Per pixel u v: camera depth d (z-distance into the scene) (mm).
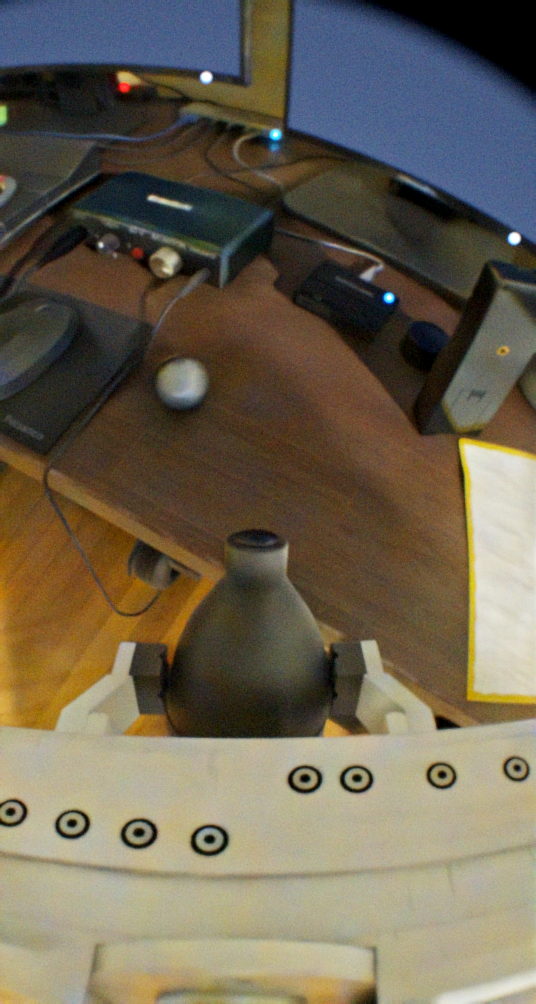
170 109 608
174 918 92
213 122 566
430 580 338
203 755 124
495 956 68
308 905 91
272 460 374
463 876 88
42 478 404
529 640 316
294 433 381
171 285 442
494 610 326
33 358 387
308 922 88
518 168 301
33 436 388
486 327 259
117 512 371
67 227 487
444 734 120
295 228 470
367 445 375
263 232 419
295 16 285
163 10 326
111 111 586
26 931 85
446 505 356
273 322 420
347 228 447
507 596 328
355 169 497
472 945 72
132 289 442
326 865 96
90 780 121
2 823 111
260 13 436
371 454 372
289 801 111
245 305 429
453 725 885
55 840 107
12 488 1227
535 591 326
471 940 73
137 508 366
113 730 163
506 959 66
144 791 117
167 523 361
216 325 421
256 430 383
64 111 591
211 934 88
